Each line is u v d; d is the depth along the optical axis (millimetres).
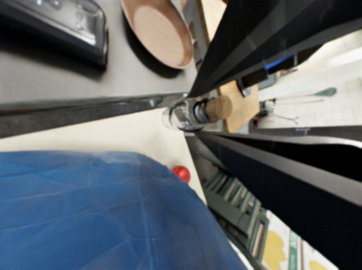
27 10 73
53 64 102
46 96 100
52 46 92
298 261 654
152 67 173
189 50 208
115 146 162
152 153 205
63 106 211
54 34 83
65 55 104
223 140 50
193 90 58
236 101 339
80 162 74
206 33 232
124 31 144
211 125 1509
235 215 460
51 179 52
